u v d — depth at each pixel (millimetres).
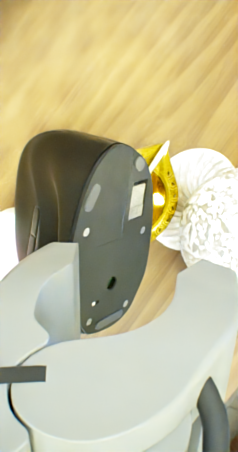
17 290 201
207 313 193
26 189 309
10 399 164
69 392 158
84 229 275
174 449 156
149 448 156
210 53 362
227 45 364
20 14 307
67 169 273
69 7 316
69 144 280
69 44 325
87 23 324
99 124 351
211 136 385
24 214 316
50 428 145
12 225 336
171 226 388
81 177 268
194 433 192
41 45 319
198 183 382
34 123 334
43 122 336
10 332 180
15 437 142
